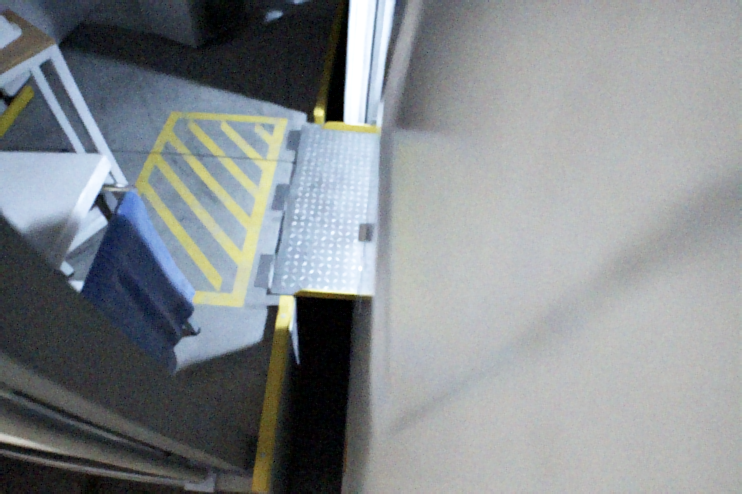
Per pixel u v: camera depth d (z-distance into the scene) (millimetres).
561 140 140
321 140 1923
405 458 228
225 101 2025
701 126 83
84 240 1379
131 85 2037
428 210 300
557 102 145
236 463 1004
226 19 2334
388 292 404
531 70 168
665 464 69
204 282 1467
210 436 785
